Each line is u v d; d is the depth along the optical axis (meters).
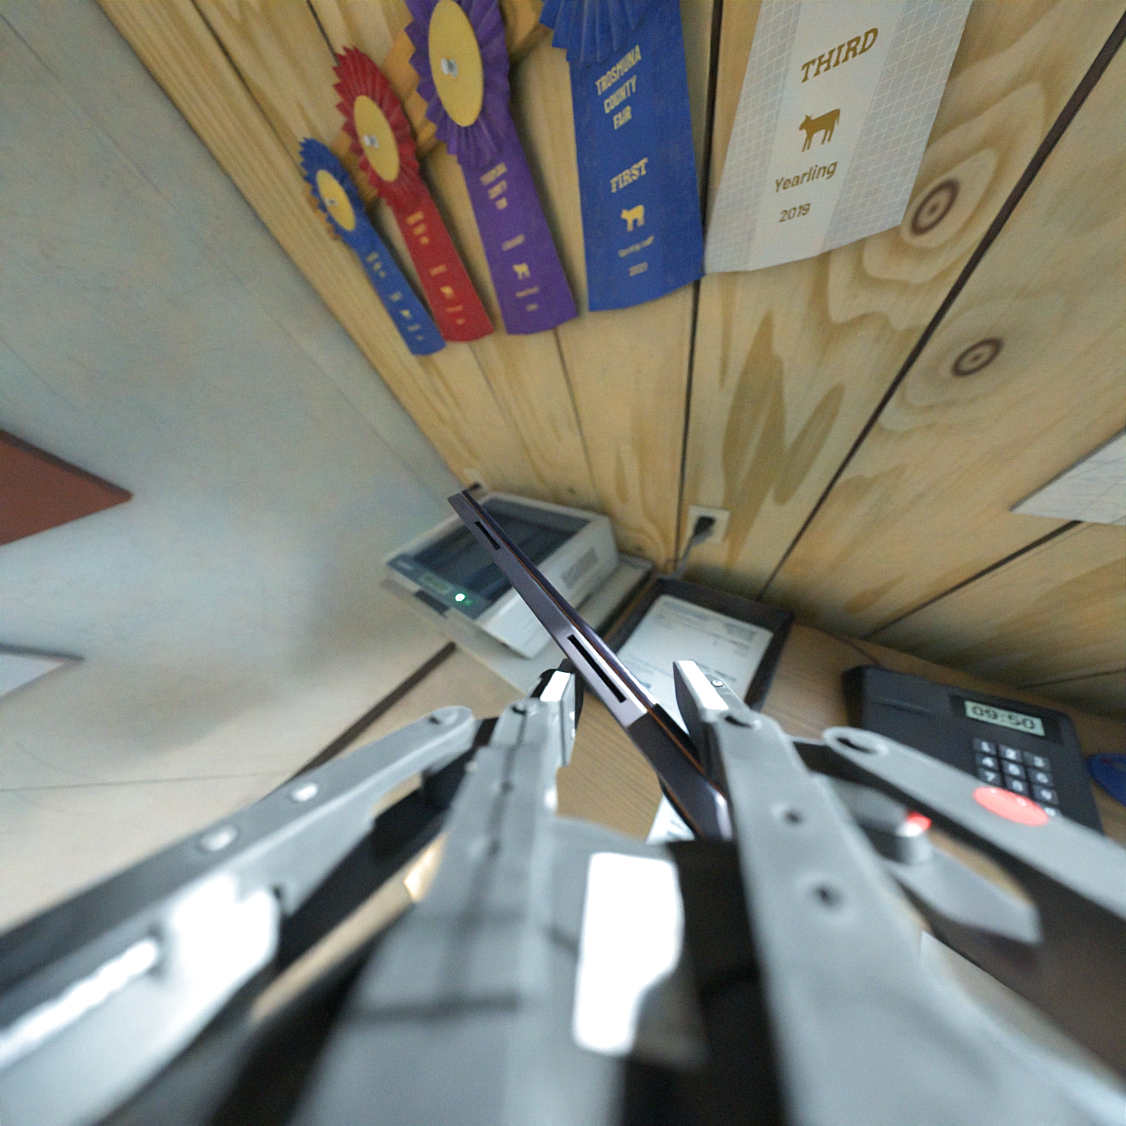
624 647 0.592
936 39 0.159
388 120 0.310
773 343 0.310
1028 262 0.204
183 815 0.866
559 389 0.506
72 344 0.473
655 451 0.504
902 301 0.245
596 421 0.519
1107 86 0.155
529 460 0.733
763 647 0.537
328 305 0.658
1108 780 0.342
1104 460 0.249
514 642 0.557
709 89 0.216
